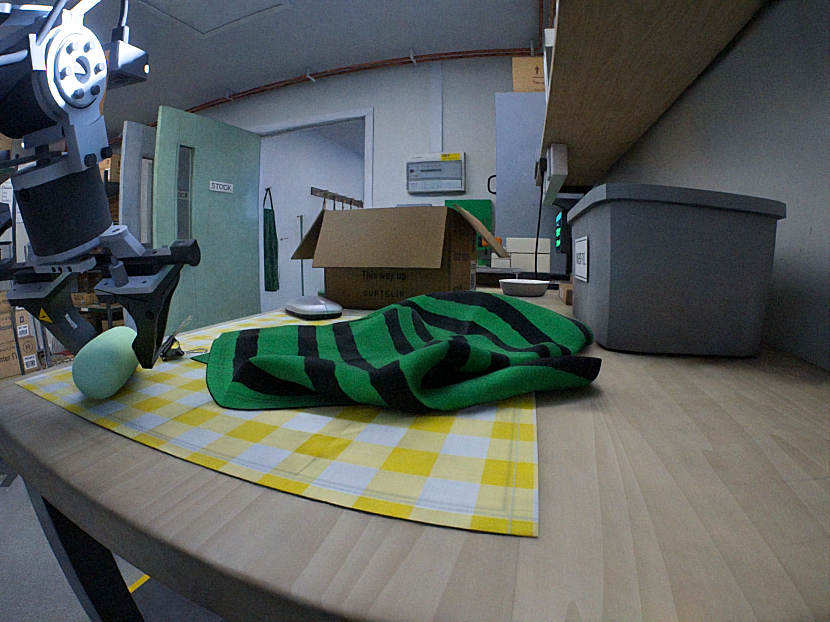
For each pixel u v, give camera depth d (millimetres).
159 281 198
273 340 299
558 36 447
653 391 228
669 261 295
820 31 184
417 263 512
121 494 113
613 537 101
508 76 2328
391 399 196
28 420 153
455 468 148
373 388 195
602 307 342
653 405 204
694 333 300
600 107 691
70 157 147
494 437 174
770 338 367
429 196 2629
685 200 271
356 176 5304
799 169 287
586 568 90
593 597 79
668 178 727
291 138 3694
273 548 100
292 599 83
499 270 1007
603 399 219
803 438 137
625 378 257
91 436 151
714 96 462
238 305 2914
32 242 158
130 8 1364
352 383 198
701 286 290
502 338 352
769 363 274
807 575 61
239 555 95
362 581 90
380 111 2616
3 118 115
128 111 2755
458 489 133
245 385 212
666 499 116
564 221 1392
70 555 191
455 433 179
